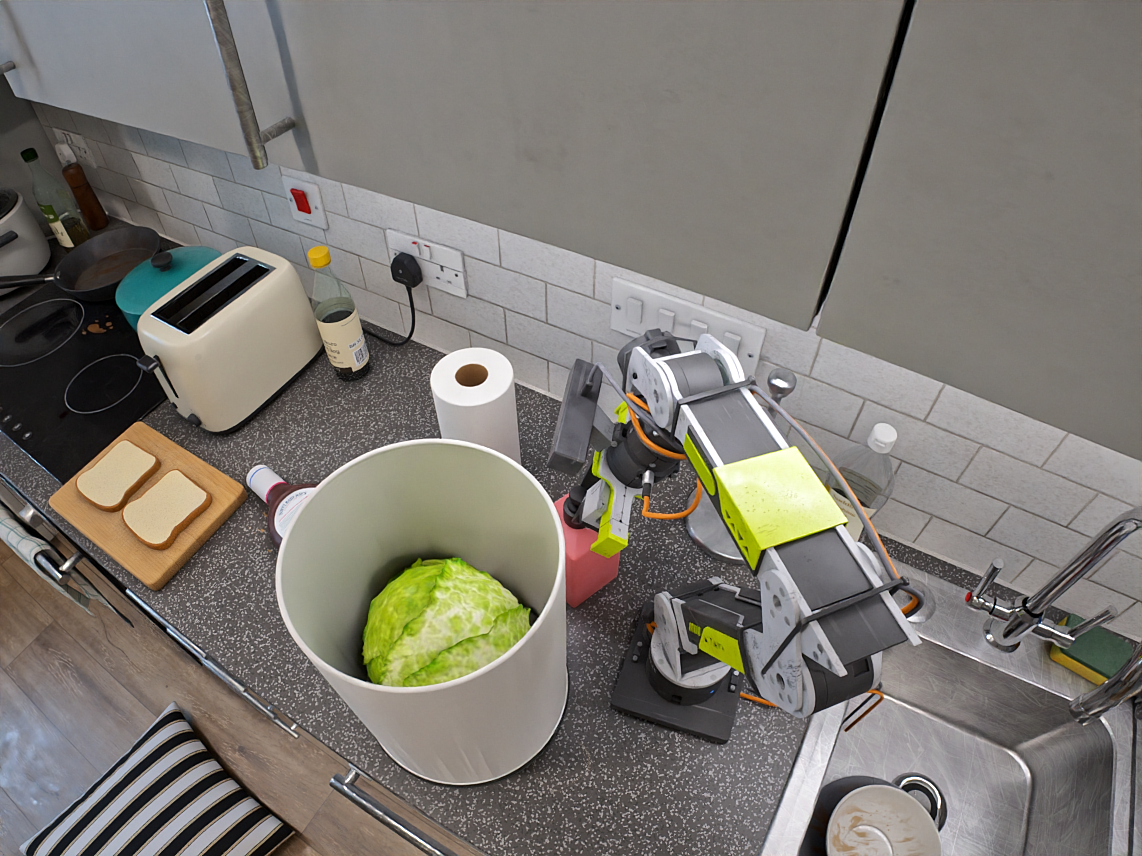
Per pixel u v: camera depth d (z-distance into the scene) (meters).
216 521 0.898
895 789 0.764
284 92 0.459
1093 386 0.306
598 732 0.734
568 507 0.754
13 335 1.189
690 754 0.717
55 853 1.223
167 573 0.839
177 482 0.918
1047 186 0.260
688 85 0.317
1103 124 0.233
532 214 0.425
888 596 0.398
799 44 0.277
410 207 0.959
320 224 1.082
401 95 0.409
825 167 0.310
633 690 0.753
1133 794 0.659
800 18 0.269
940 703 0.871
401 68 0.394
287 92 0.457
